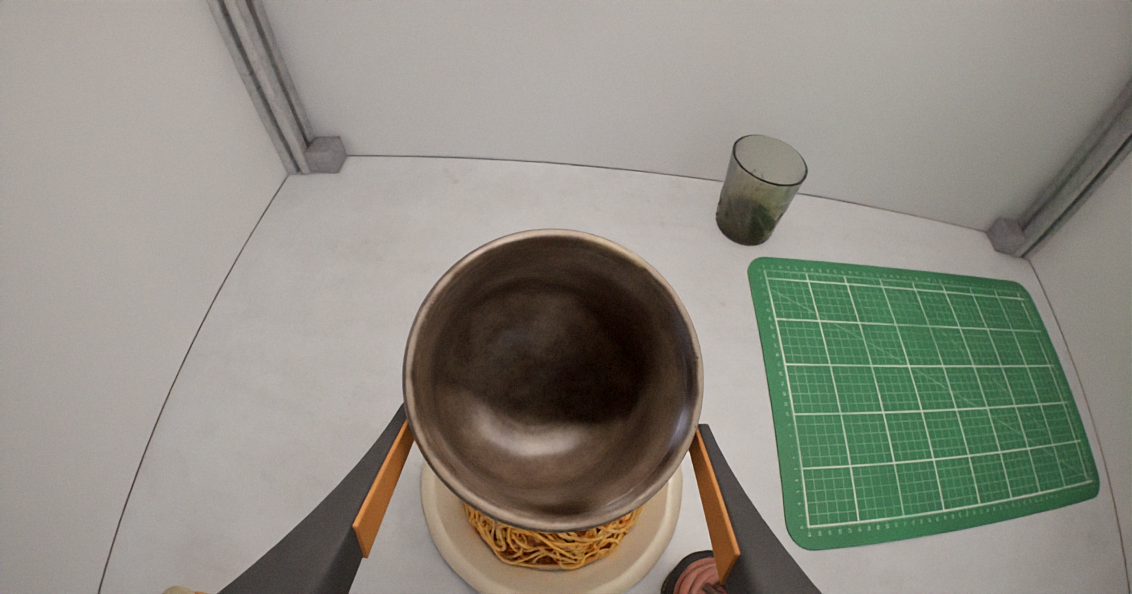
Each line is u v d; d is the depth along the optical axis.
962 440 0.354
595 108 0.488
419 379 0.121
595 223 0.507
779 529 0.330
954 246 0.494
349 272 0.475
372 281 0.468
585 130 0.515
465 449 0.178
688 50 0.412
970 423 0.362
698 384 0.126
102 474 0.306
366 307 0.451
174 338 0.402
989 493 0.322
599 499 0.126
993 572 0.284
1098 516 0.289
